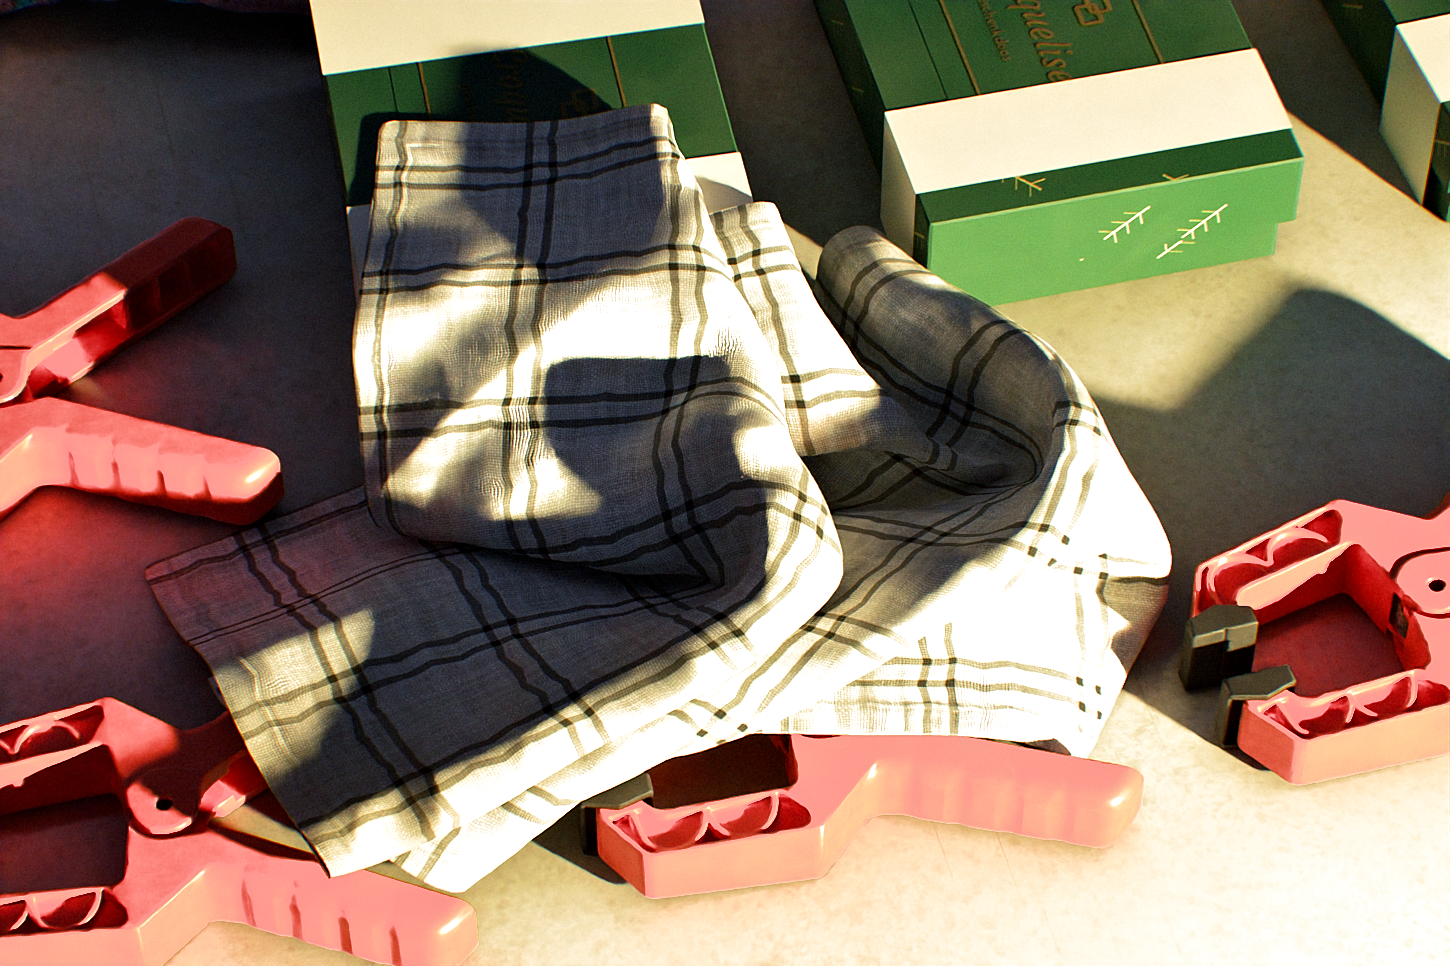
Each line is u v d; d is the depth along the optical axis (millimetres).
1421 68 1074
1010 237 1050
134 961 938
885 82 1071
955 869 963
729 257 1028
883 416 1006
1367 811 973
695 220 1019
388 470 1007
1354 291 1078
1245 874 962
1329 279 1081
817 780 953
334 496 1033
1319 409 1052
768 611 955
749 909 956
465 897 959
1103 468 983
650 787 952
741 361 1000
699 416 983
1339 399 1055
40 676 999
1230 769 981
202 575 1017
